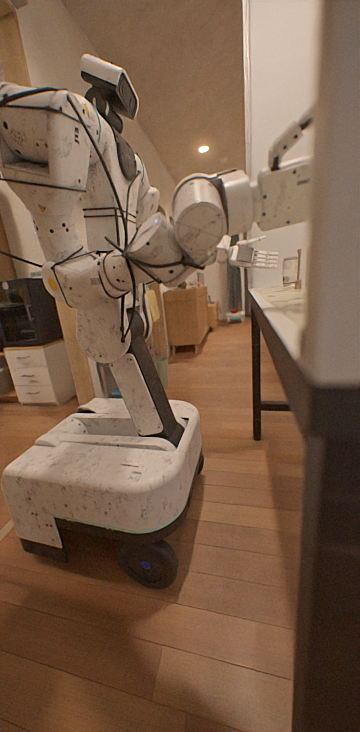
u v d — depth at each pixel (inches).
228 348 130.09
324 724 7.95
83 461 29.52
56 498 28.36
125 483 25.44
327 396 4.58
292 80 37.22
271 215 14.83
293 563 30.34
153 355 70.14
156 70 74.63
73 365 59.18
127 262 17.24
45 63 48.53
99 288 20.62
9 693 22.71
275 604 26.75
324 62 3.45
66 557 31.51
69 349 58.12
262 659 23.01
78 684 22.78
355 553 5.83
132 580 30.49
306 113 11.54
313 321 4.32
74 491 27.15
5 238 83.08
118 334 26.50
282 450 50.05
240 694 21.21
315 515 6.06
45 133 16.58
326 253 3.74
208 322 169.77
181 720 20.27
